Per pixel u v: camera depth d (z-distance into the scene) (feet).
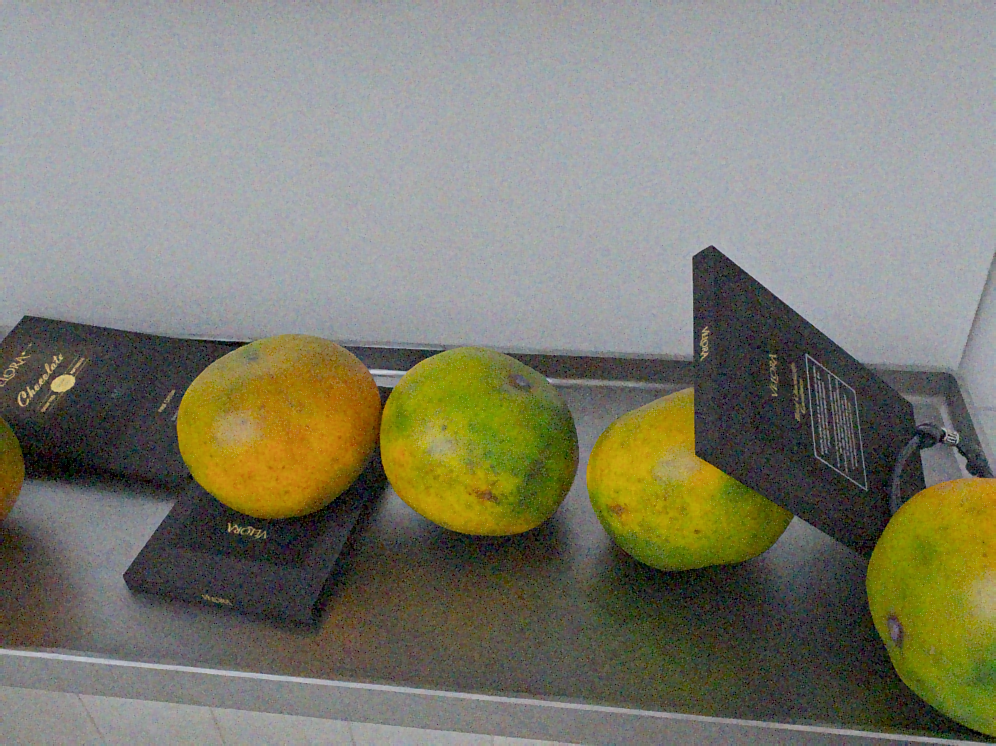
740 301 1.043
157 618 1.168
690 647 1.098
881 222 1.279
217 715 2.373
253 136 1.329
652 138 1.250
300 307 1.506
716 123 1.225
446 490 1.118
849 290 1.350
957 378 1.383
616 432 1.101
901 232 1.284
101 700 2.407
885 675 1.057
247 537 1.231
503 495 1.123
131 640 1.143
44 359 1.503
